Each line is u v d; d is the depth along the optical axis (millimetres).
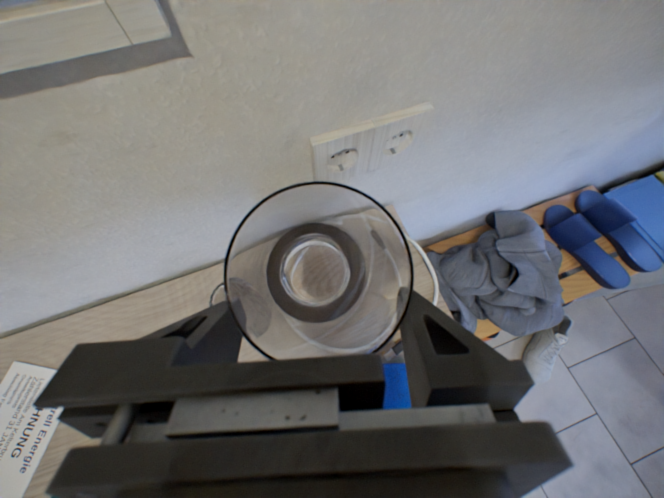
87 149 222
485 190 642
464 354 98
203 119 234
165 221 332
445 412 69
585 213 870
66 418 77
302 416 66
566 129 510
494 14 247
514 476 61
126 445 62
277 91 236
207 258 449
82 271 360
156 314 425
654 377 1171
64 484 57
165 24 160
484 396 94
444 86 302
